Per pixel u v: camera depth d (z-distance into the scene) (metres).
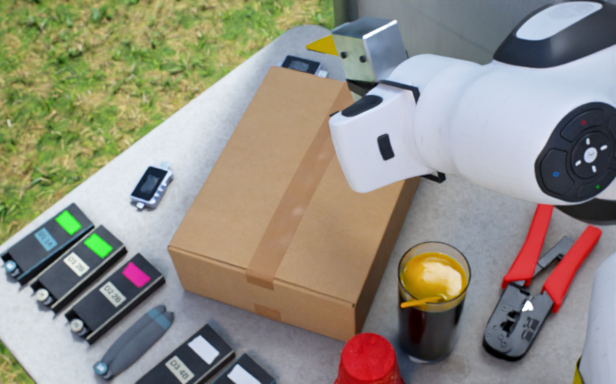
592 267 0.877
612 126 0.493
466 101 0.537
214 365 0.823
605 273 0.483
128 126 2.038
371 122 0.586
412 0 1.211
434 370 0.820
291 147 0.890
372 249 0.806
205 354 0.831
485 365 0.819
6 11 2.358
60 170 1.968
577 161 0.492
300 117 0.915
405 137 0.594
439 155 0.574
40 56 2.224
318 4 2.261
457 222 0.926
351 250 0.807
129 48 2.213
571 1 0.583
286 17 2.238
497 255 0.896
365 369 0.712
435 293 0.729
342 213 0.833
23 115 2.091
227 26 2.235
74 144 2.016
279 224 0.828
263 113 0.923
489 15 1.104
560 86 0.503
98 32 2.264
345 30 0.655
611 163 0.504
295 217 0.833
